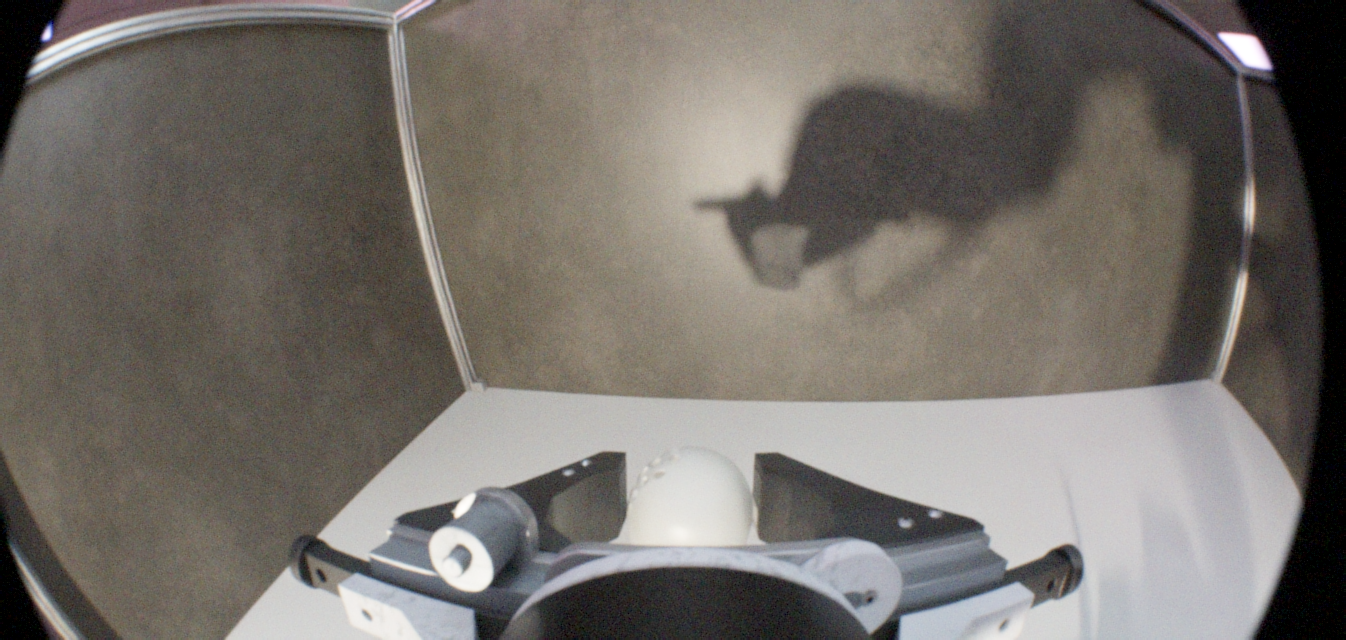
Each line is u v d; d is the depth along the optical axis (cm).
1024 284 36.8
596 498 12.2
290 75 29.8
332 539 35.5
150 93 12.9
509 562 6.9
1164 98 16.7
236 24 19.8
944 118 33.1
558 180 48.2
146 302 17.7
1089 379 37.2
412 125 49.0
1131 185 25.4
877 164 37.7
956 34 28.3
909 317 43.4
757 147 40.7
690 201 45.2
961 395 45.0
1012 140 31.0
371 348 47.3
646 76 40.3
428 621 5.3
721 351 52.1
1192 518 12.6
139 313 16.9
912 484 35.3
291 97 30.9
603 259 51.1
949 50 29.5
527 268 54.6
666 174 44.6
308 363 37.8
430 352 58.1
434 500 42.2
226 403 26.9
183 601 15.6
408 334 53.8
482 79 44.6
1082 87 24.0
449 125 48.4
